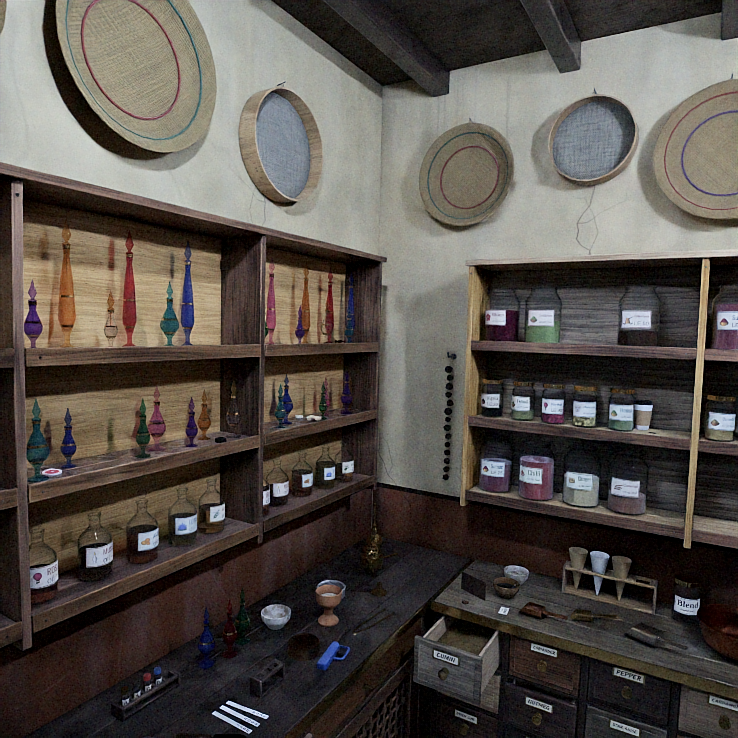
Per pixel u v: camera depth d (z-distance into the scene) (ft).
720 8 6.169
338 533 8.148
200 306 5.619
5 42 3.952
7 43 3.964
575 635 6.053
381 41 6.529
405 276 8.468
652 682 5.594
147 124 4.915
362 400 7.796
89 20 4.415
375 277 7.597
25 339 4.166
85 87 4.308
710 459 6.479
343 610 6.498
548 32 6.171
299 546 7.350
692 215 6.498
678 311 6.581
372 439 7.741
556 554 7.493
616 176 6.899
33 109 4.154
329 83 7.339
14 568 3.711
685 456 6.612
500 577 7.093
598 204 7.023
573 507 6.778
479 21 6.636
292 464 7.053
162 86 5.076
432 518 8.421
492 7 6.335
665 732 5.557
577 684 5.990
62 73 4.323
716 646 5.596
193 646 5.670
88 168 4.561
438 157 7.965
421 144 8.230
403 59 6.958
